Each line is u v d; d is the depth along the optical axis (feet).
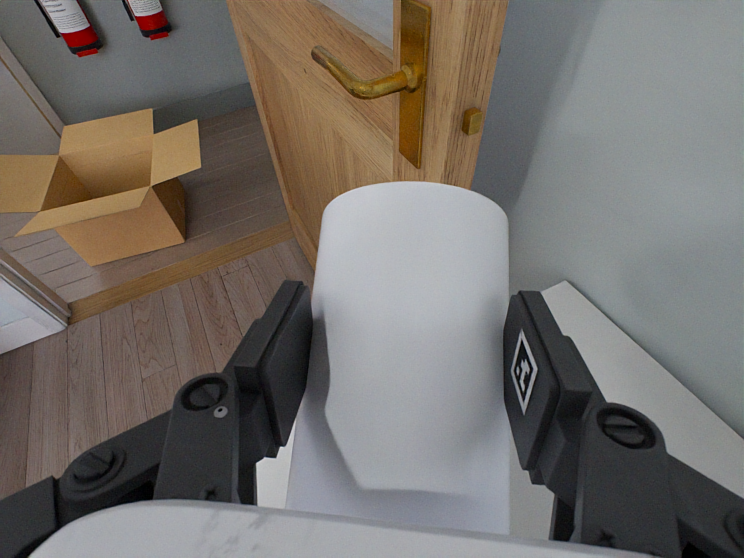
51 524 0.208
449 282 0.347
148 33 6.116
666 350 1.365
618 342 1.424
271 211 5.938
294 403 0.343
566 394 0.242
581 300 1.550
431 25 0.999
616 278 1.435
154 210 5.066
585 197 1.416
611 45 1.123
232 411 0.241
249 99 8.003
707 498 0.205
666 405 1.272
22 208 4.618
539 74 1.383
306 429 0.361
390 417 0.317
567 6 1.194
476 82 1.032
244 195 6.230
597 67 1.186
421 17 0.998
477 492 0.317
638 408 1.272
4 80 9.851
